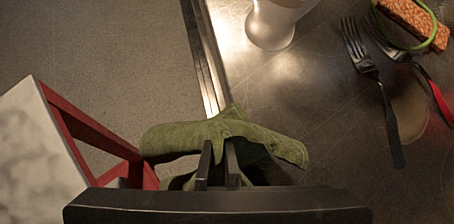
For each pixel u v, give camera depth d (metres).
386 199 0.299
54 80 1.226
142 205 0.089
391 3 0.353
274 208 0.089
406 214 0.296
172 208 0.088
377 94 0.331
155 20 1.334
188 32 1.130
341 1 0.362
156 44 1.303
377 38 0.351
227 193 0.102
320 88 0.327
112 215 0.085
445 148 0.320
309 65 0.334
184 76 1.272
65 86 1.223
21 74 1.221
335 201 0.092
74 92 1.219
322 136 0.313
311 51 0.339
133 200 0.092
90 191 0.097
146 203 0.091
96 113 1.203
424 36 0.348
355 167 0.307
